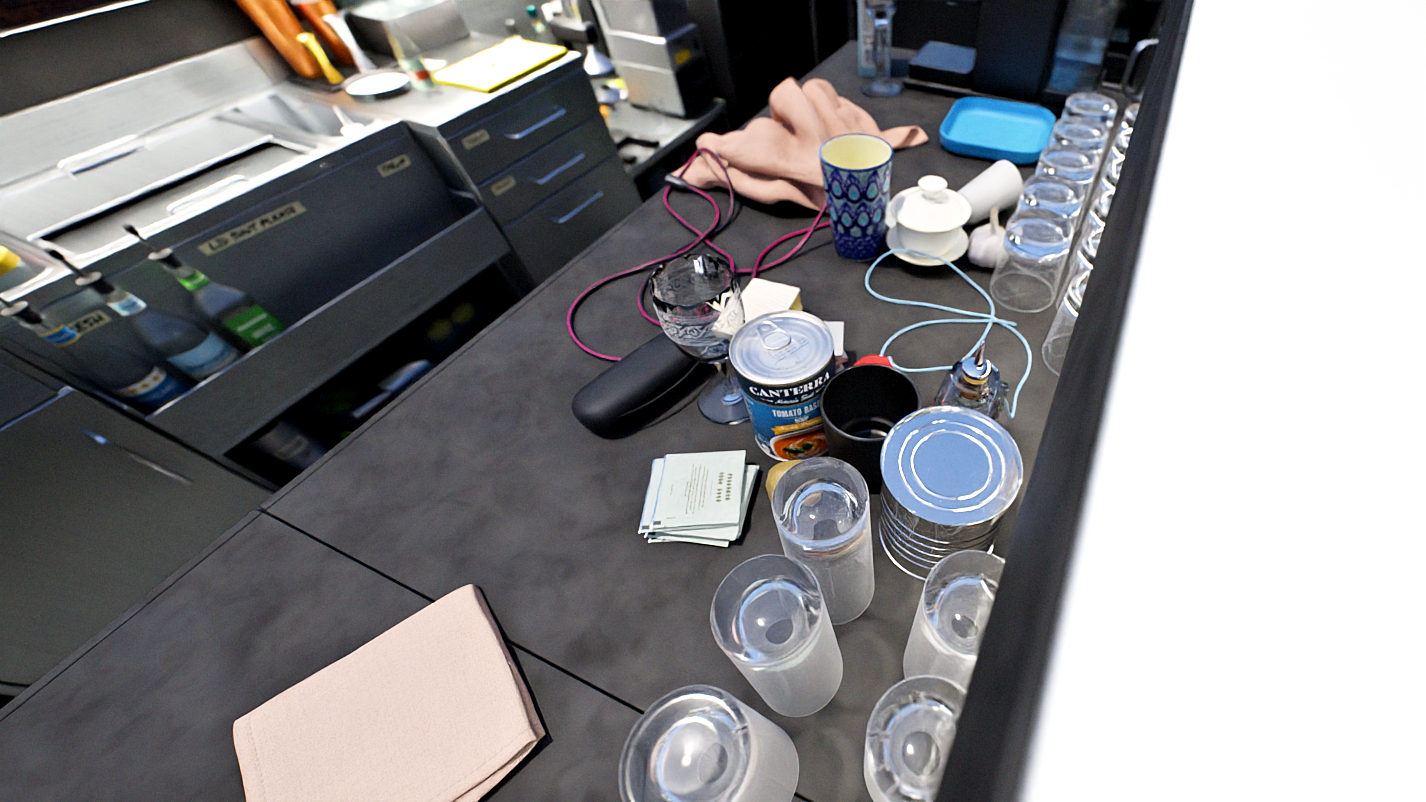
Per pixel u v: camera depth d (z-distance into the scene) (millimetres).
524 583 426
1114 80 1792
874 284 657
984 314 627
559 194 1572
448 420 522
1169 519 98
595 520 460
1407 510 100
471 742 351
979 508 354
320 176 1149
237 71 1279
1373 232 155
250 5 1211
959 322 618
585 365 569
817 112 750
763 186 720
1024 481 490
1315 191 168
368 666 378
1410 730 78
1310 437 110
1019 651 98
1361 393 117
